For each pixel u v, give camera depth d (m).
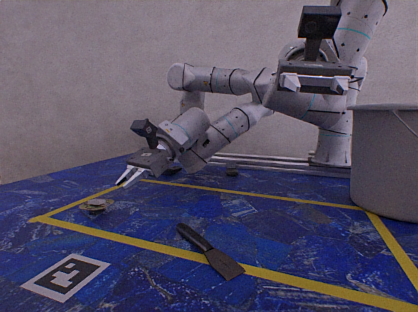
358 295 0.332
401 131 0.511
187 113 0.781
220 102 1.481
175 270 0.381
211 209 0.620
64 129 2.003
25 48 1.973
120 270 0.380
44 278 0.360
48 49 1.887
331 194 0.742
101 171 1.001
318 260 0.410
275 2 1.265
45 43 1.886
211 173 0.983
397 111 0.498
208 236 0.486
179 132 0.703
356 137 0.620
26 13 1.893
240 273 0.373
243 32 1.352
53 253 0.424
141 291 0.336
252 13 1.315
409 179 0.523
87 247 0.443
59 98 1.952
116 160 1.226
